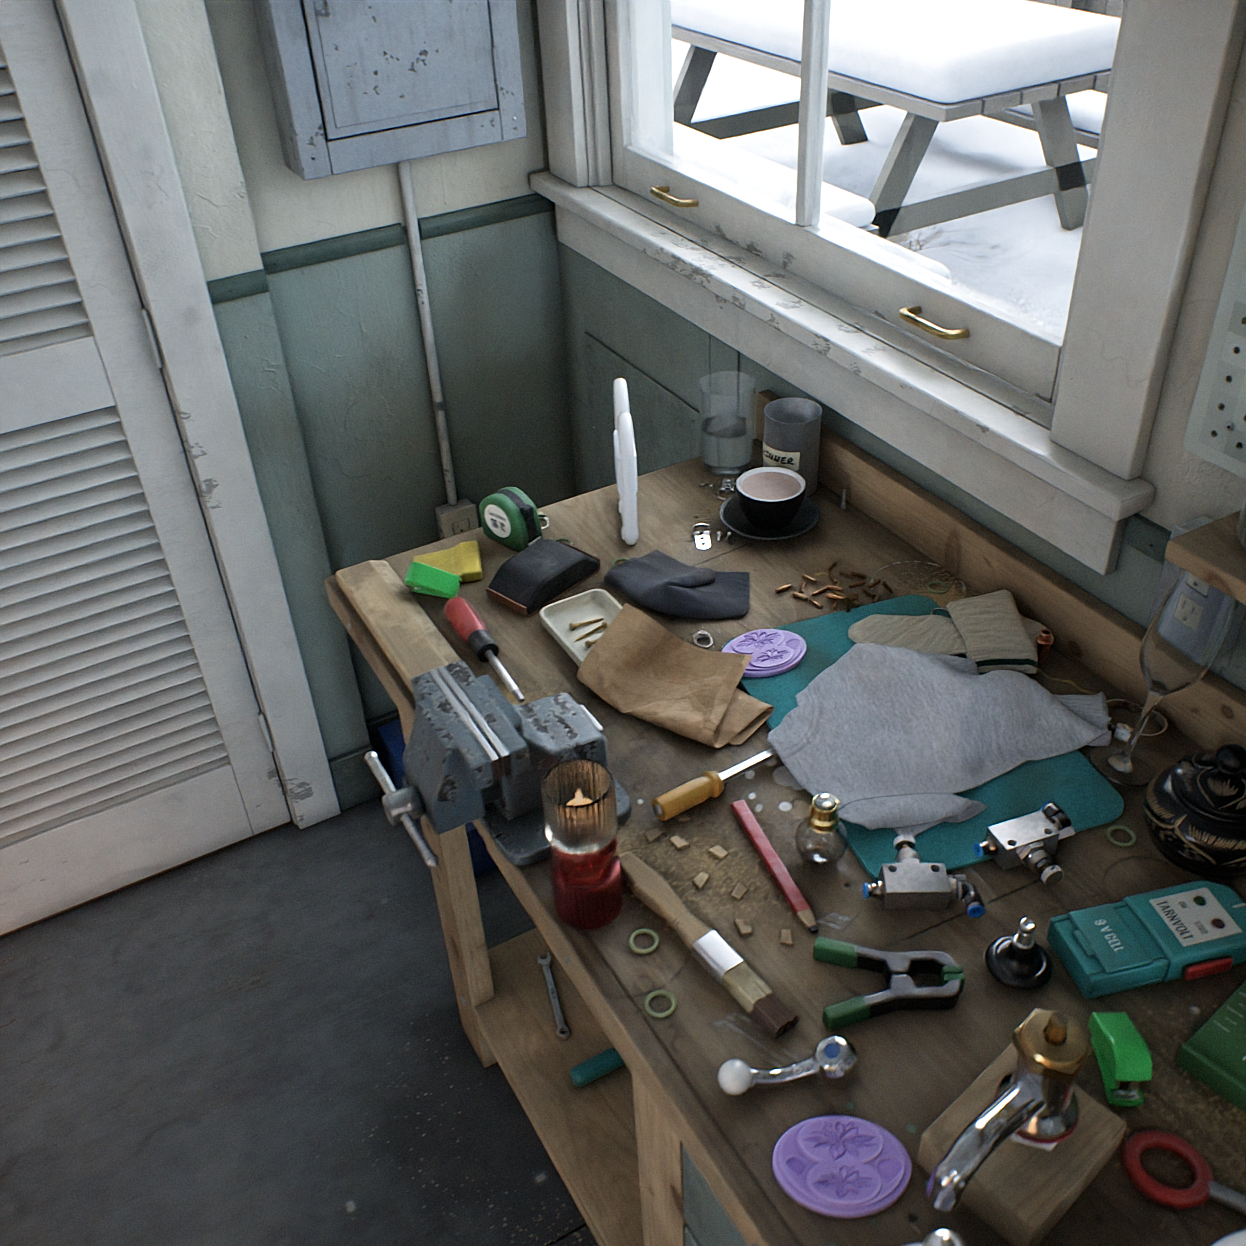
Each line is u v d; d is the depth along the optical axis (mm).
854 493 1547
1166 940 962
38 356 1743
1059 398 1191
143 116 1634
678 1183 1152
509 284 2123
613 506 1586
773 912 1041
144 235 1709
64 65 1579
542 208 2073
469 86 1819
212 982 2116
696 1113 895
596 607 1402
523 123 1892
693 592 1376
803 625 1354
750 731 1219
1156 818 1052
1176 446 1113
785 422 1587
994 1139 761
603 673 1260
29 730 2037
